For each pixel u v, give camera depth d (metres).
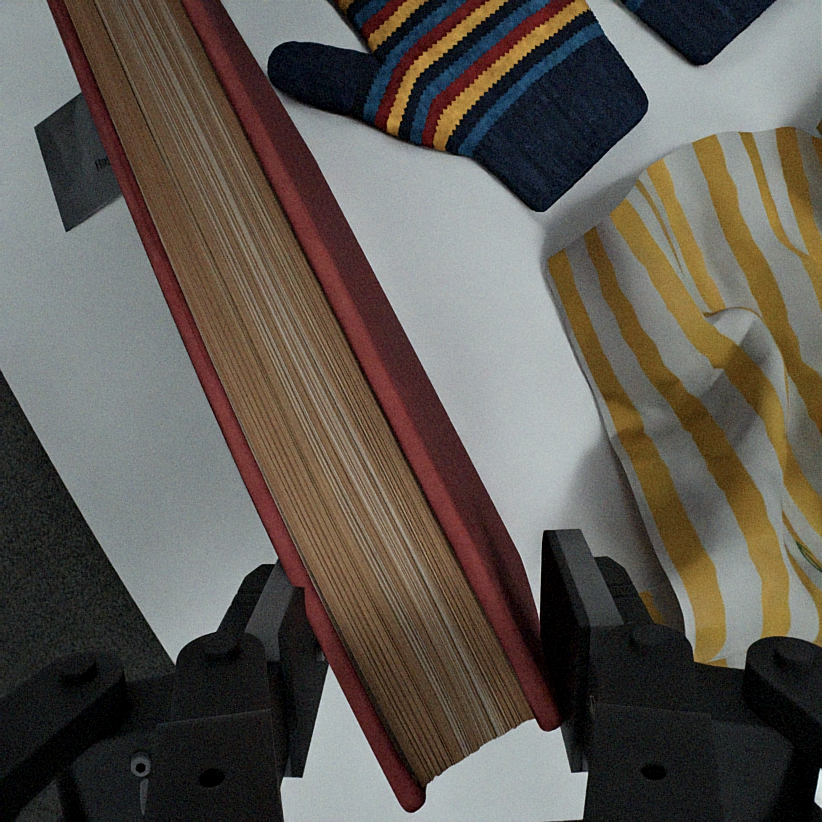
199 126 0.121
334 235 0.159
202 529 0.328
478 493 0.207
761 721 0.081
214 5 0.161
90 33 0.124
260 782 0.060
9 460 1.307
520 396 0.316
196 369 0.115
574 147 0.310
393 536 0.115
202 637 0.094
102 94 0.123
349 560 0.115
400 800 0.108
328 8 0.337
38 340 0.343
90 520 0.335
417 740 0.112
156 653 1.253
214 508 0.328
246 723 0.069
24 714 0.077
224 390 0.117
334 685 0.317
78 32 0.124
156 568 0.329
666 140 0.316
